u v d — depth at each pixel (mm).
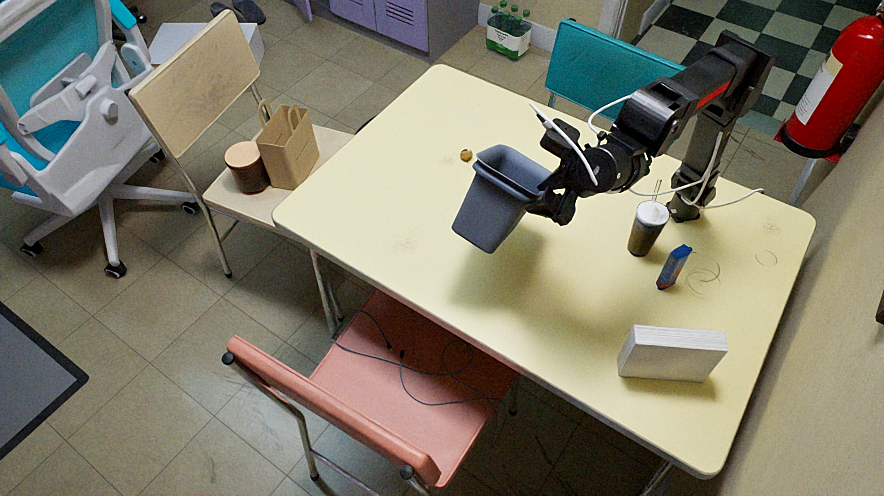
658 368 1006
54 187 1684
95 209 2276
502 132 1430
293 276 2077
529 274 1179
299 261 2116
